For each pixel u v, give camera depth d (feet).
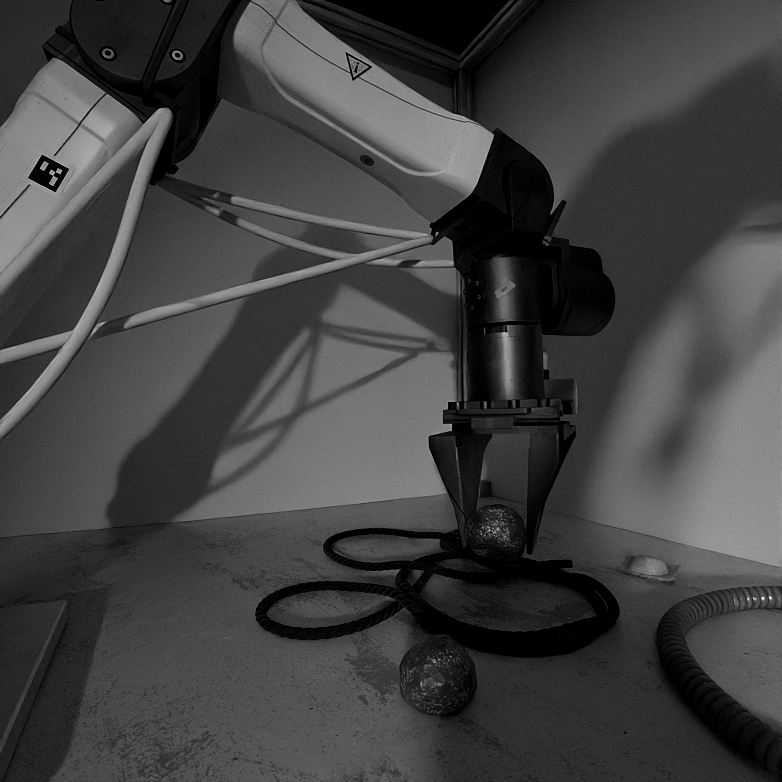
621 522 1.886
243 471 2.195
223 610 1.148
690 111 1.629
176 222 2.096
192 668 0.879
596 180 2.014
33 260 0.655
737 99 1.481
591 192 2.040
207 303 0.852
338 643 0.988
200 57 0.758
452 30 7.700
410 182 1.056
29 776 0.582
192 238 2.127
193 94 0.826
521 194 1.038
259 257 2.271
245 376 2.218
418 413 2.661
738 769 0.592
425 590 1.283
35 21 1.839
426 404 2.689
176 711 0.746
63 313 1.874
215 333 2.161
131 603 1.176
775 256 1.394
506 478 2.531
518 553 0.955
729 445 1.517
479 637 0.958
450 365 2.779
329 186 2.460
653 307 1.775
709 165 1.574
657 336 1.759
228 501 2.157
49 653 0.869
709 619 1.053
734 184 1.501
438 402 2.728
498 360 1.070
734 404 1.505
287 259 2.337
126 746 0.656
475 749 0.663
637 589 1.253
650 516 1.771
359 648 0.967
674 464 1.690
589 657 0.912
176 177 2.102
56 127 0.708
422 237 1.189
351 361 2.480
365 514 2.219
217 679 0.844
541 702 0.772
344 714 0.748
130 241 0.713
